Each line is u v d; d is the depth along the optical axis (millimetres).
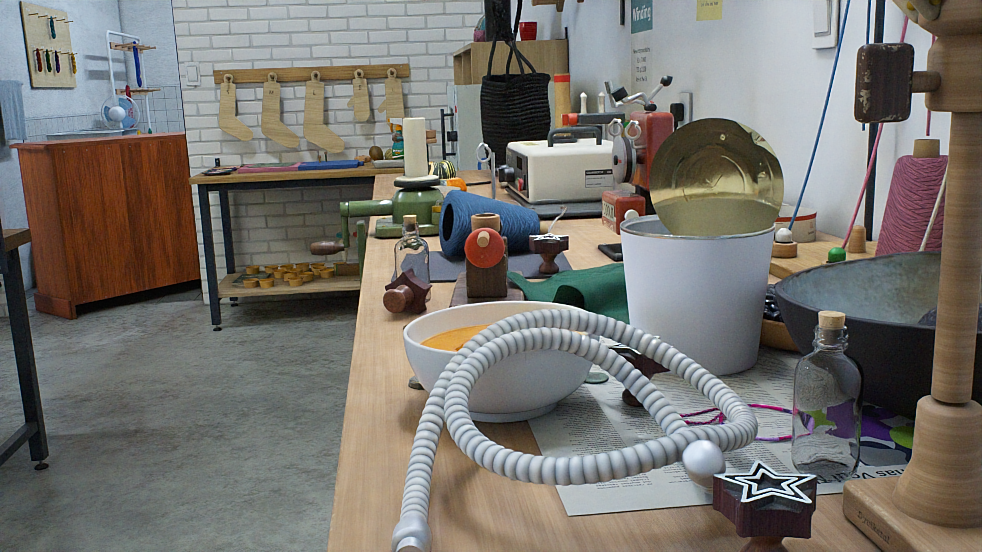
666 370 662
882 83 403
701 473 448
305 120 4595
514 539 484
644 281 737
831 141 1356
